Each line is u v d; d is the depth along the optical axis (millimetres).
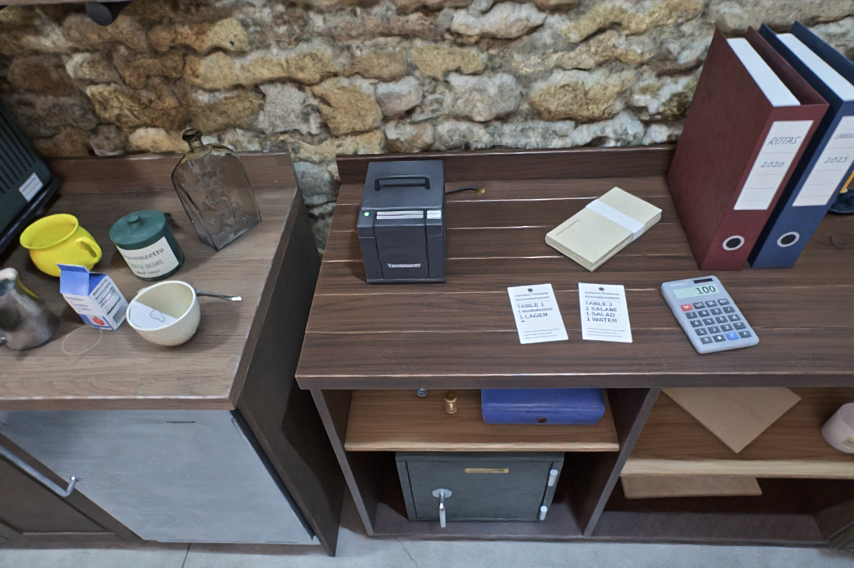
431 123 1161
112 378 874
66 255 998
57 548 1578
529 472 1237
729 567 1433
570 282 960
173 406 860
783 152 778
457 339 887
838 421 1145
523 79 1080
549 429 1115
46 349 926
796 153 778
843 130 756
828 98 755
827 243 988
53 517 1347
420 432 1128
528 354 857
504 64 1059
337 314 941
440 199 919
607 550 1480
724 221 876
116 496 1183
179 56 1067
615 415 1108
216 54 1065
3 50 1064
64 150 1217
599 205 1070
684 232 1033
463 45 1033
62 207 1219
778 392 1266
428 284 978
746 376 813
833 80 794
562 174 1170
